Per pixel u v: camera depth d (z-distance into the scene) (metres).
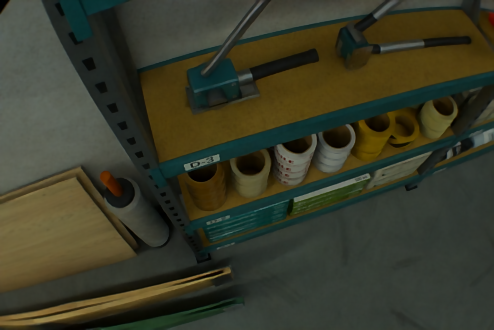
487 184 1.675
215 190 0.982
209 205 1.059
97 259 1.471
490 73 0.828
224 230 1.344
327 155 1.053
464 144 1.512
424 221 1.610
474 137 1.524
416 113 1.239
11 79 0.673
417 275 1.520
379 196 1.655
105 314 1.380
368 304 1.480
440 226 1.600
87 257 1.434
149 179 0.751
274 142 0.783
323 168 1.133
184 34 0.773
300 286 1.513
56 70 0.719
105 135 1.001
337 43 0.807
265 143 0.773
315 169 1.160
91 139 0.992
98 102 0.491
